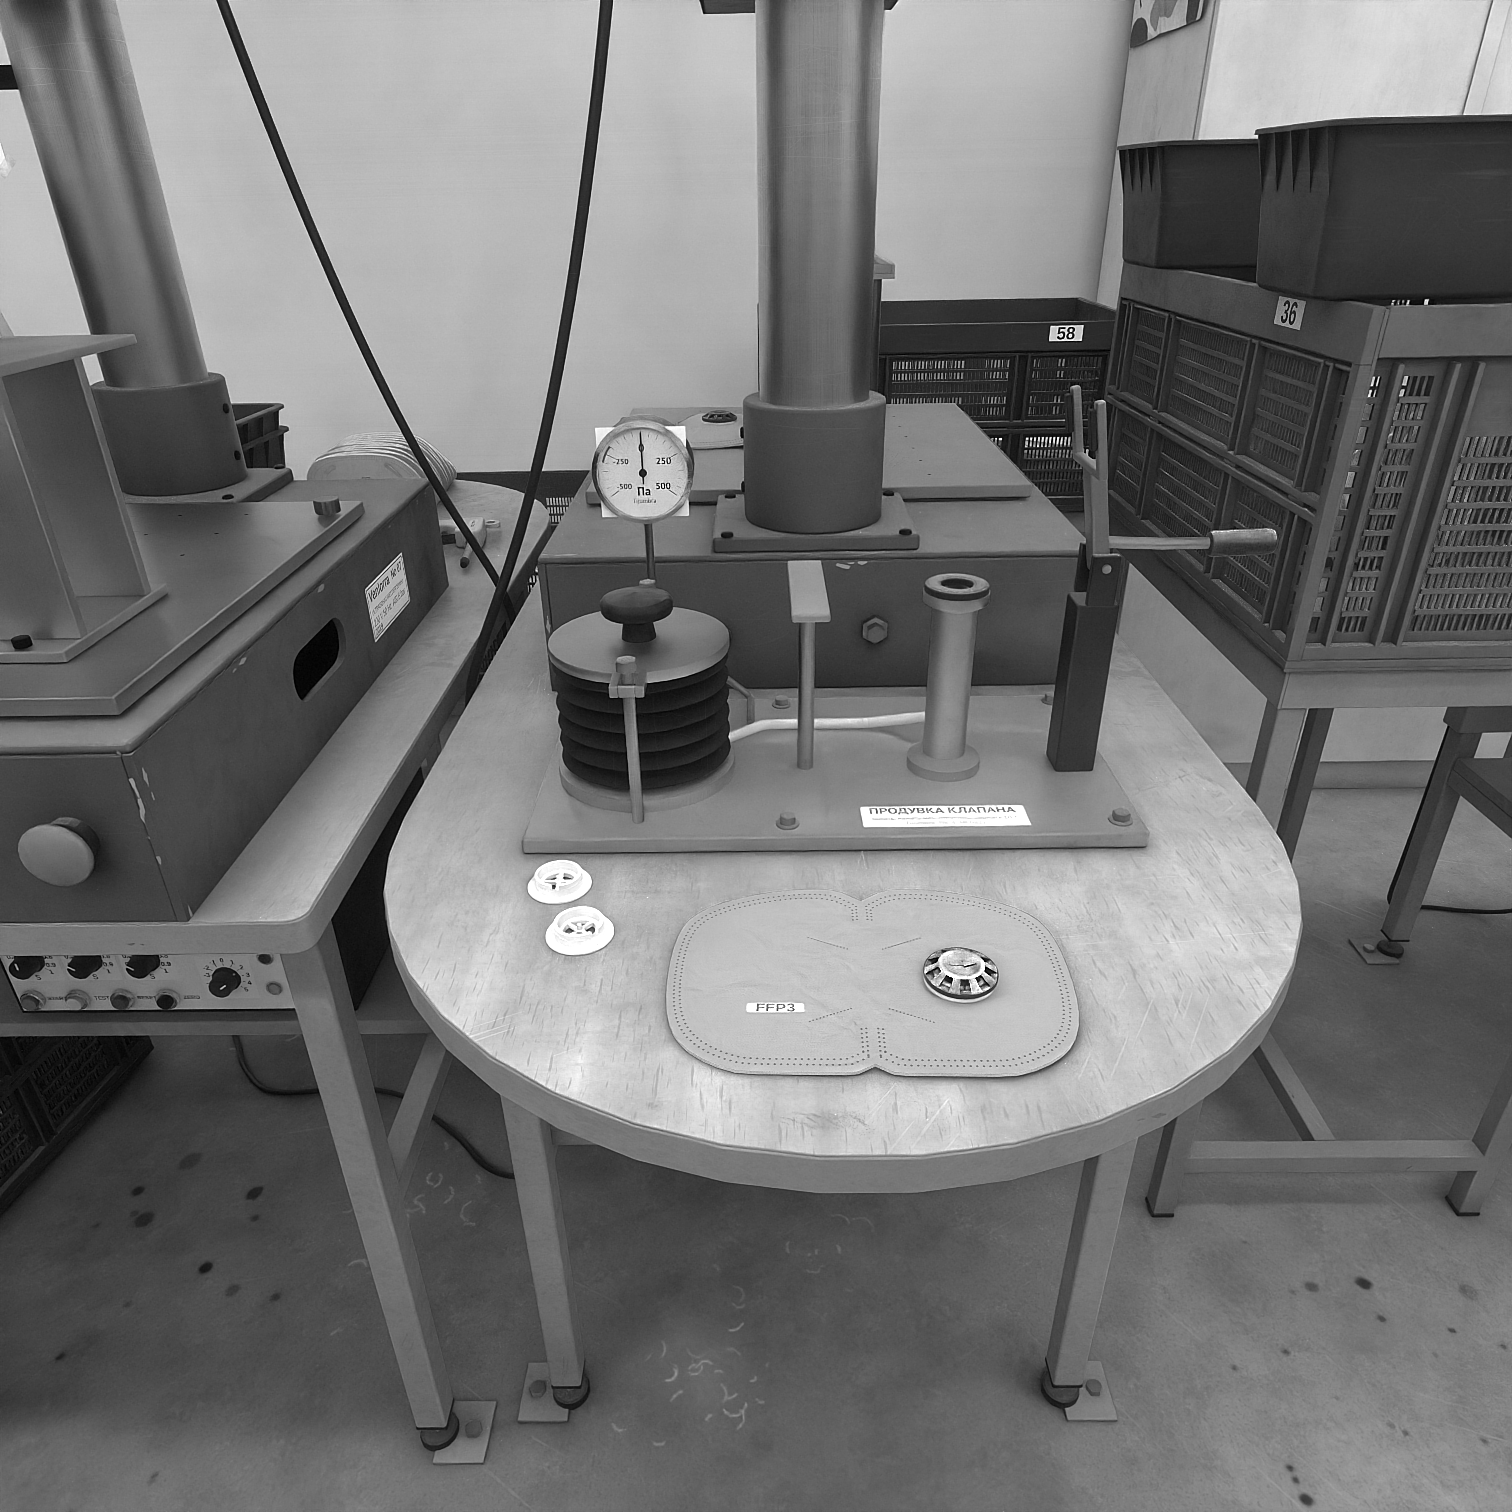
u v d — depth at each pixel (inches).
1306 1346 43.89
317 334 83.13
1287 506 35.47
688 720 27.65
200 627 27.37
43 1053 52.41
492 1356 44.14
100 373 84.67
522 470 88.09
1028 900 25.30
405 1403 42.48
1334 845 76.89
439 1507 39.09
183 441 39.29
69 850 23.10
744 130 76.29
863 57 28.61
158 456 39.17
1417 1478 39.36
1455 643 35.43
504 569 35.20
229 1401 42.68
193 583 30.52
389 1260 35.54
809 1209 50.23
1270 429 37.36
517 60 74.37
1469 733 58.15
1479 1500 38.67
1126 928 24.28
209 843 26.13
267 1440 41.31
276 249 80.26
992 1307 45.67
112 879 24.54
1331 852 76.09
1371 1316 45.00
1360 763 82.93
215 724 26.48
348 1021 31.23
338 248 80.19
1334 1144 48.11
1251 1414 41.51
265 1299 46.61
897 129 76.18
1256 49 60.03
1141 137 70.96
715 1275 47.25
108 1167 53.16
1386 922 65.42
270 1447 41.07
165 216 37.56
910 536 33.88
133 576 28.39
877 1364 43.55
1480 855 75.42
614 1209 50.42
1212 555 27.06
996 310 76.76
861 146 29.62
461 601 44.74
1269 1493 39.00
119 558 28.15
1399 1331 44.39
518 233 79.60
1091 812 27.84
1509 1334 44.19
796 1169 18.95
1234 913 24.71
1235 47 59.99
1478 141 29.45
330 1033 30.69
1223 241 44.15
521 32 73.58
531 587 76.33
